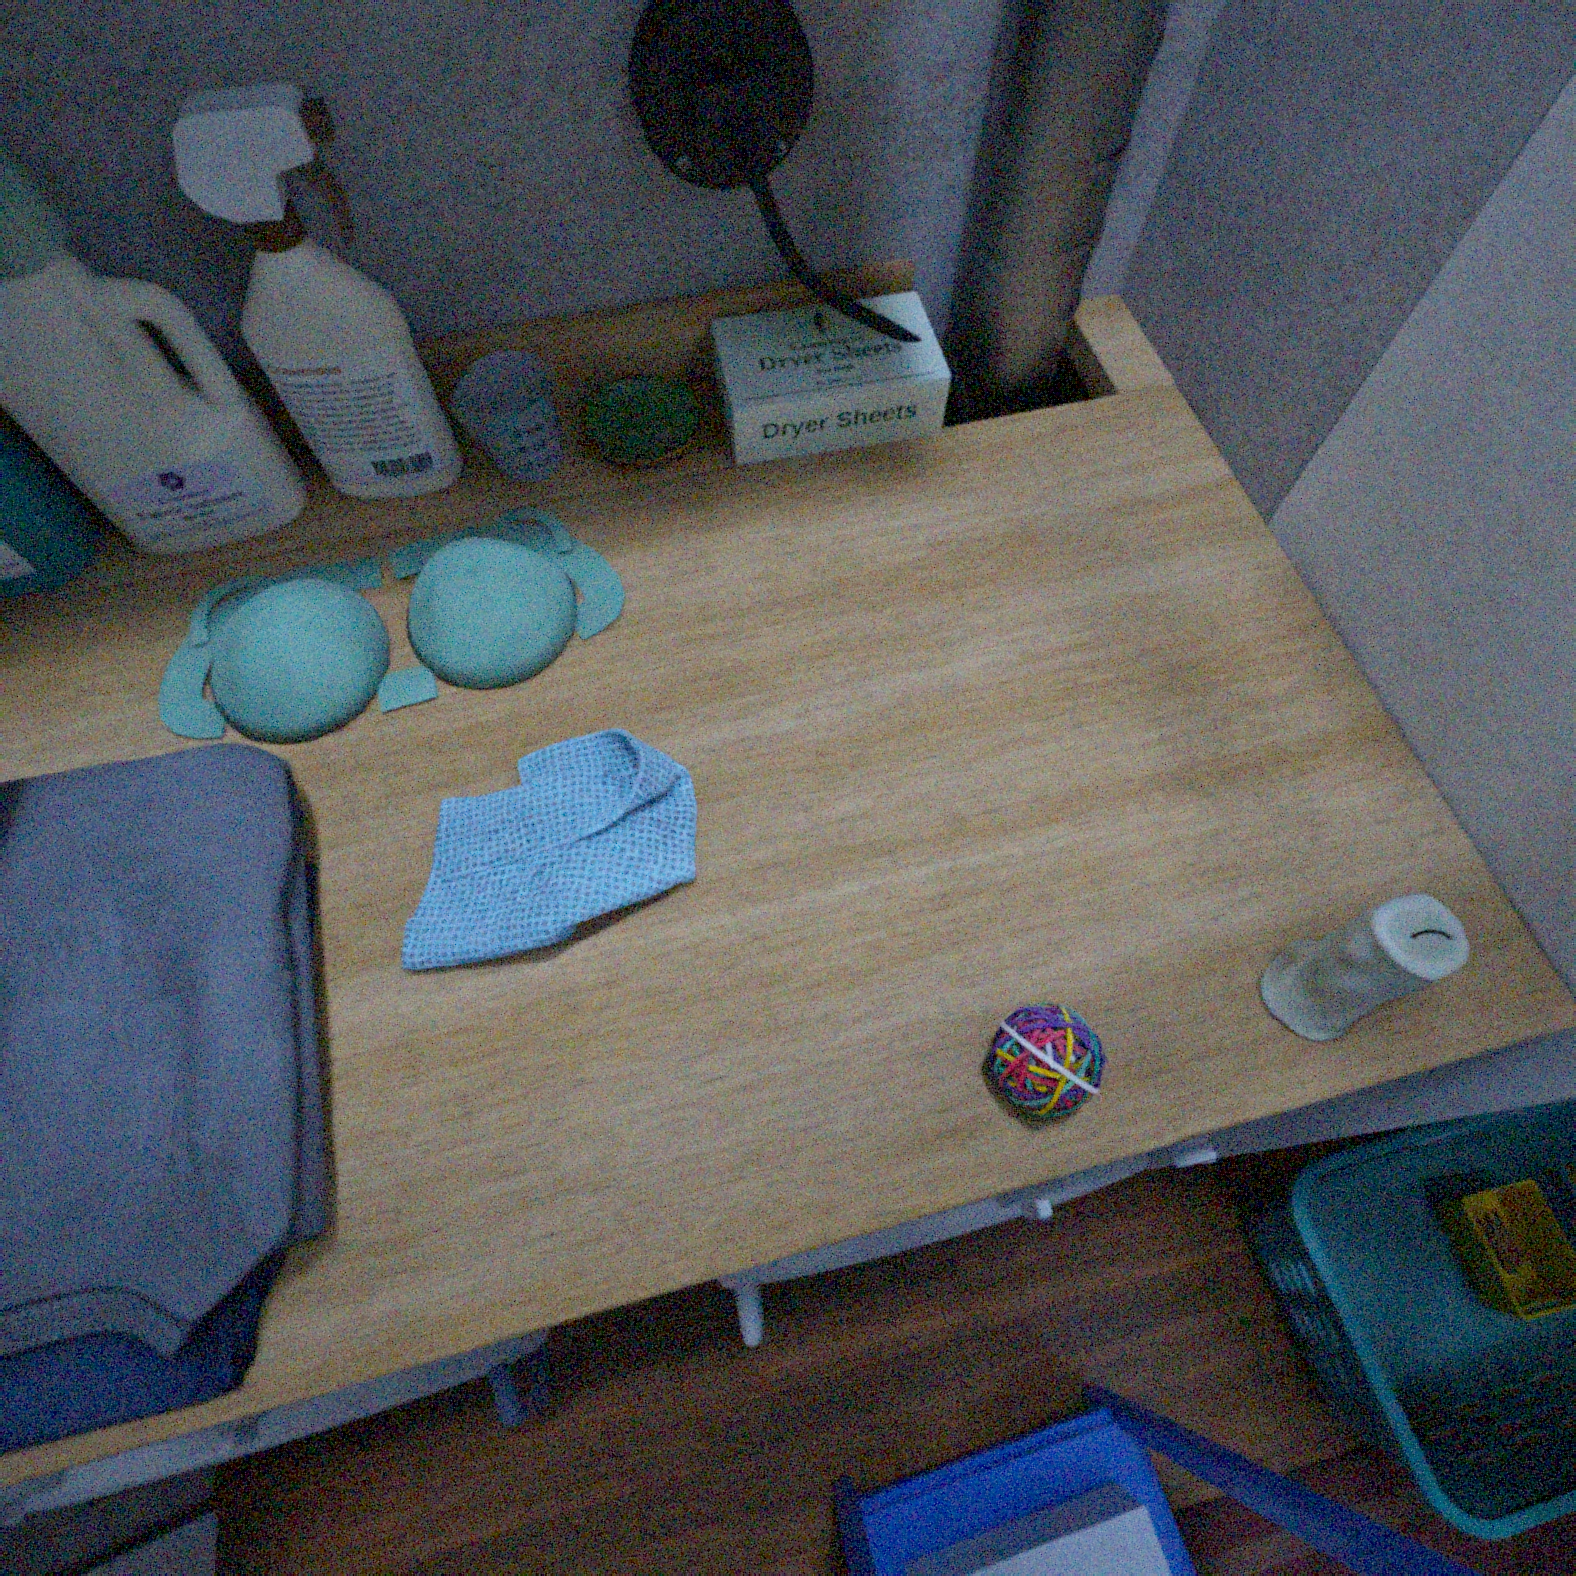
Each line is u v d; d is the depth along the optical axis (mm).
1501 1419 1107
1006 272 689
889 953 560
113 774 508
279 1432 659
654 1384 1216
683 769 596
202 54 526
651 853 562
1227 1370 1223
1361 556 632
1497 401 512
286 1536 1144
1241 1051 533
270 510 693
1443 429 549
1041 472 739
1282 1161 1339
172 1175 453
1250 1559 1128
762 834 595
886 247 742
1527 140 467
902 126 661
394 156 596
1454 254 517
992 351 749
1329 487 647
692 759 620
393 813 602
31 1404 430
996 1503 1036
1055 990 549
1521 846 562
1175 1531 1038
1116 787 611
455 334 710
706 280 727
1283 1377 1219
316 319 587
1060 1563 933
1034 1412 1202
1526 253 478
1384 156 546
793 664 655
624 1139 512
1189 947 561
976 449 750
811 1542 1141
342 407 643
